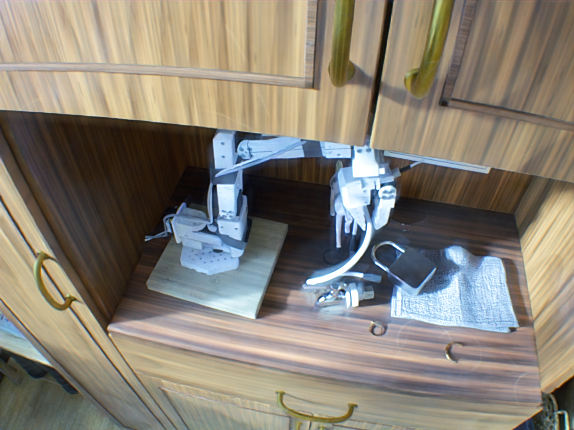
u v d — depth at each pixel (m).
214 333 0.627
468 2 0.202
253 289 0.659
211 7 0.236
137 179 0.667
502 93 0.238
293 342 0.619
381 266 0.679
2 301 0.669
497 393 0.557
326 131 0.286
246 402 0.747
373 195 0.557
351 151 0.508
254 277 0.674
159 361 0.682
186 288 0.659
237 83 0.272
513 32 0.209
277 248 0.712
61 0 0.245
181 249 0.709
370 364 0.595
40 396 1.392
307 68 0.252
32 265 0.531
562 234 0.585
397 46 0.232
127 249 0.667
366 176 0.527
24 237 0.480
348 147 0.480
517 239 0.747
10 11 0.255
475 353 0.601
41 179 0.433
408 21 0.220
